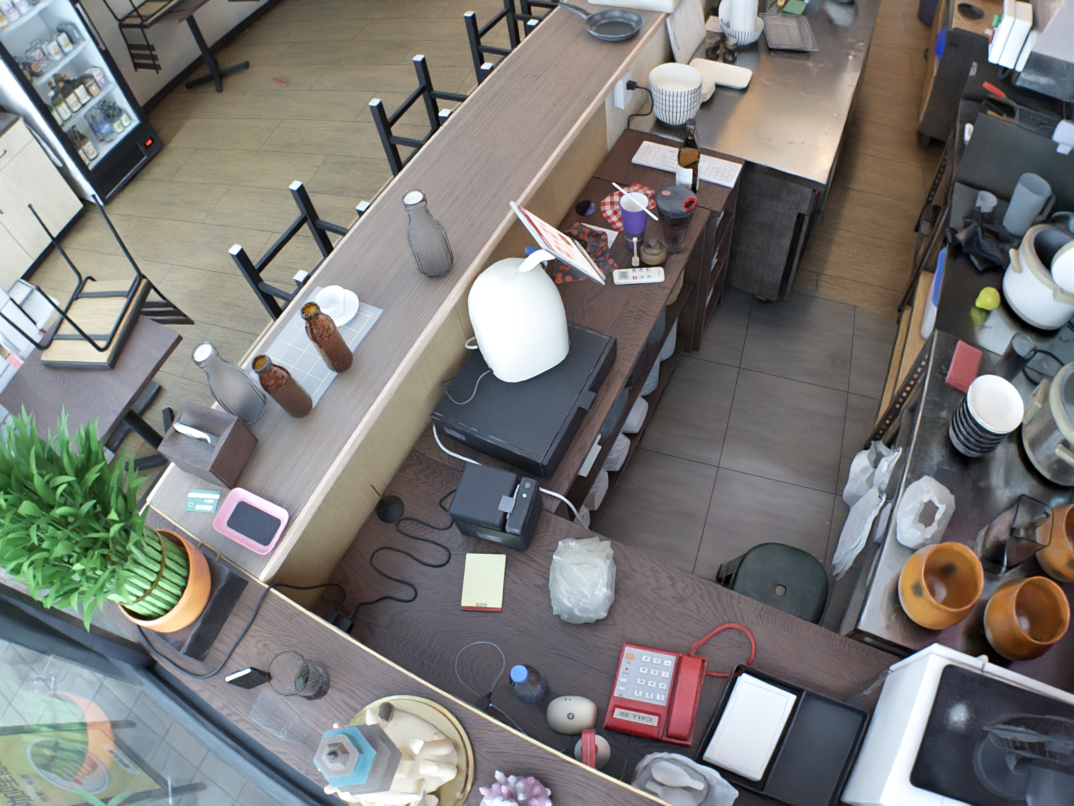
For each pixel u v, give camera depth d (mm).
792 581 1845
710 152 2284
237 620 1312
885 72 3706
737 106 2406
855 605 1786
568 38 2211
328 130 3955
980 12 2670
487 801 1035
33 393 2207
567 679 1482
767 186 2306
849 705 1322
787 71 2503
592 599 1467
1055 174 1854
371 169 3689
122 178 3972
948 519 1492
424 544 1689
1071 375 1453
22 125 3244
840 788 1233
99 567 898
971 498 1551
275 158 3890
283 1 5154
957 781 1007
